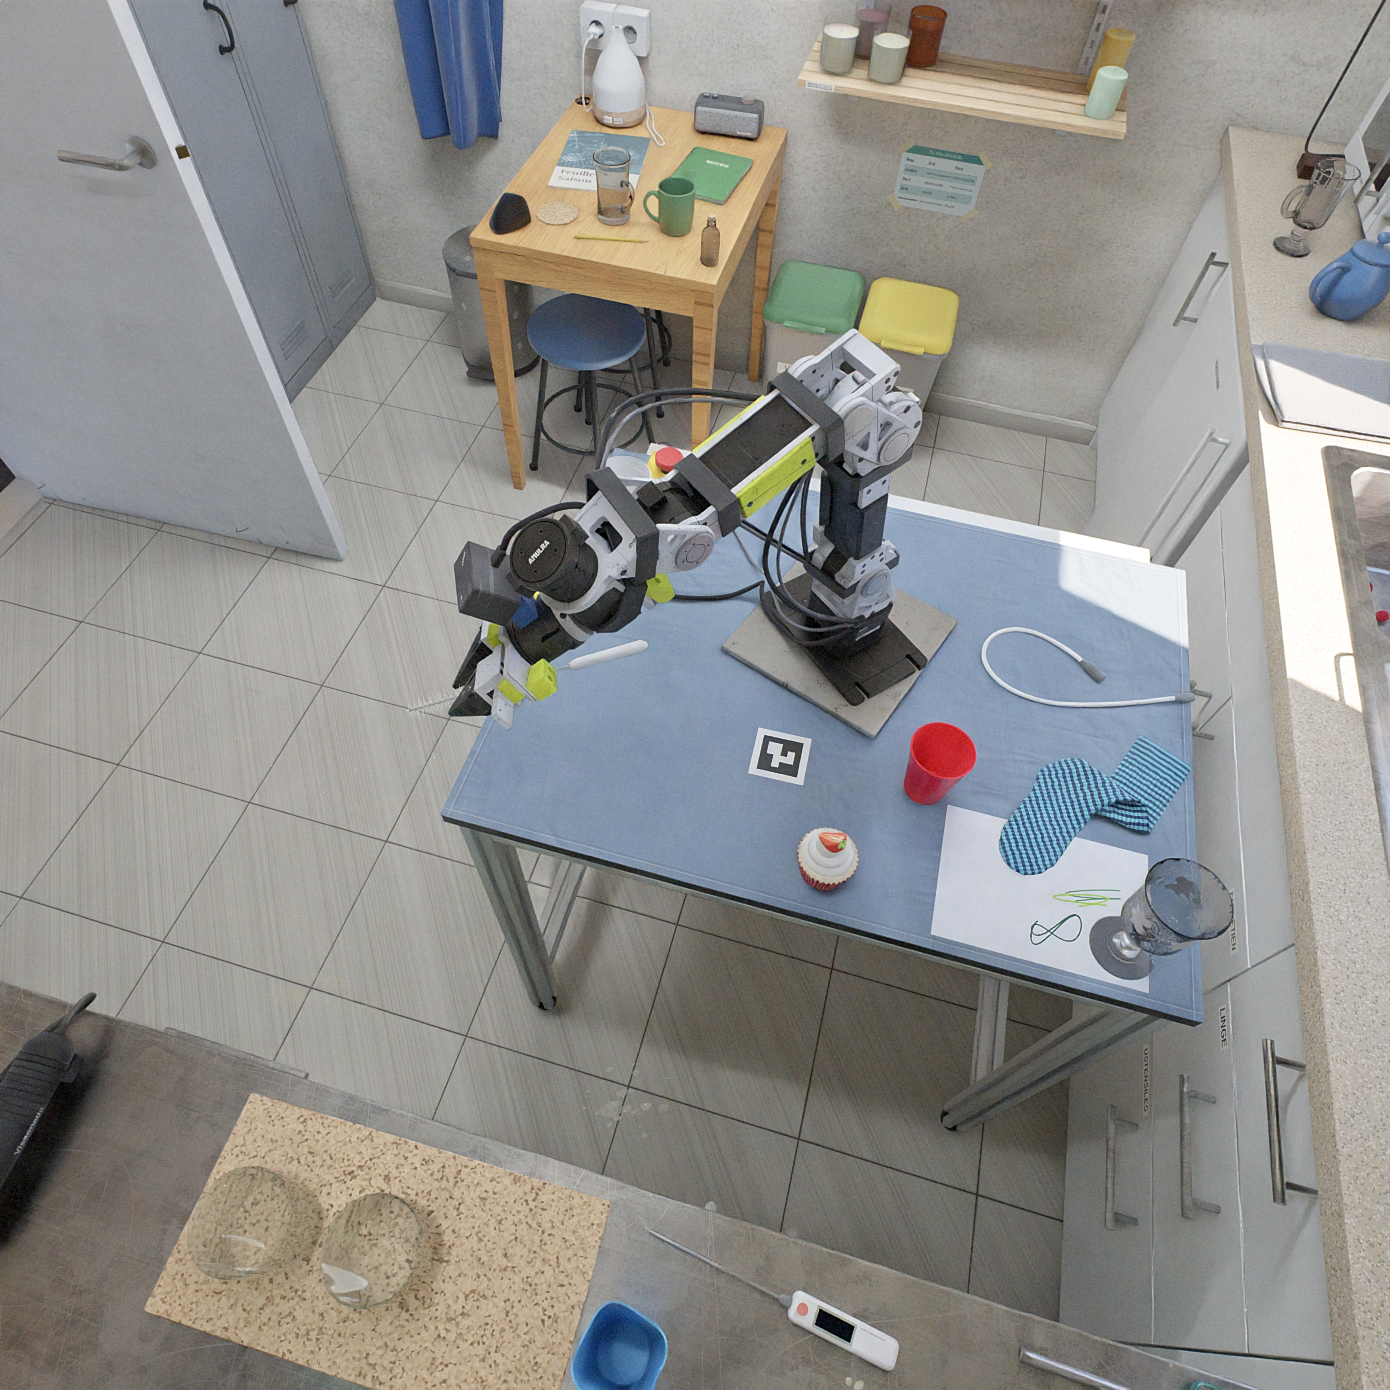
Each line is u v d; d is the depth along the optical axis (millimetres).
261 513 2324
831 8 2068
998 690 1193
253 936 1856
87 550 2411
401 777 2070
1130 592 1296
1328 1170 877
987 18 2005
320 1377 749
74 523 2462
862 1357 759
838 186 2378
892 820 1082
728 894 1027
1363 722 1149
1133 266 2338
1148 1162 1284
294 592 2356
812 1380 759
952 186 2301
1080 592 1292
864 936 1020
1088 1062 1189
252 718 2142
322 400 2774
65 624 2275
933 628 1232
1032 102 1935
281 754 2092
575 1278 790
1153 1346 1175
